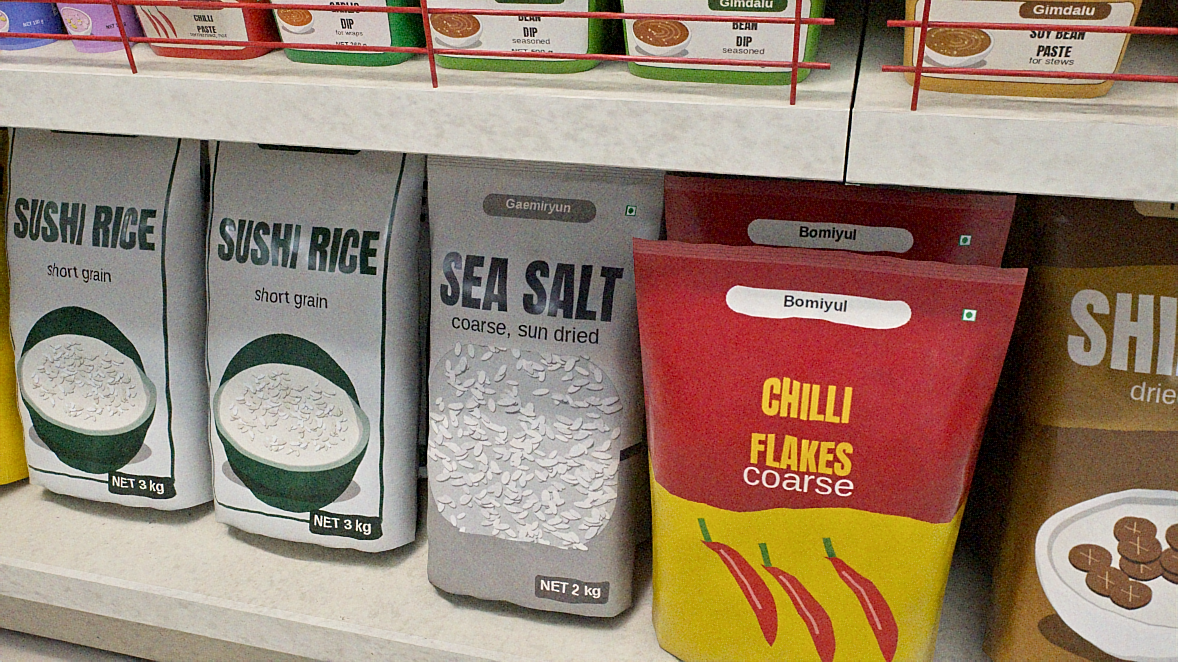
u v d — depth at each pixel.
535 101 0.563
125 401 0.878
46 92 0.649
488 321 0.749
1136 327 0.643
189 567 0.878
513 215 0.752
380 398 0.812
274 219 0.810
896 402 0.601
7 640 1.001
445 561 0.800
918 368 0.593
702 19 0.529
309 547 0.891
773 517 0.656
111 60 0.665
